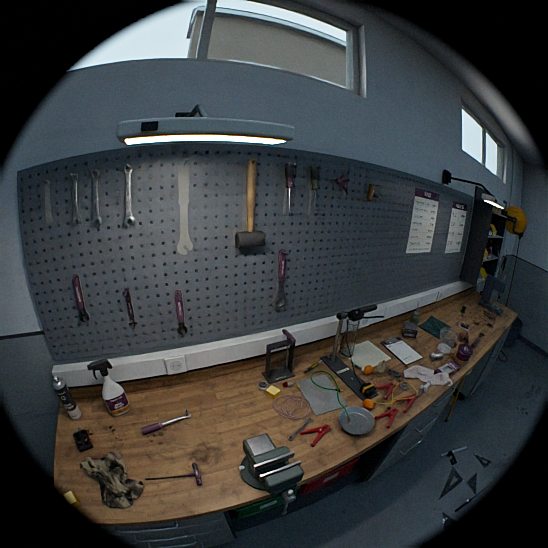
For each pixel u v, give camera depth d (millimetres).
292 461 778
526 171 2363
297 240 1086
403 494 1235
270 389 1087
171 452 758
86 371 830
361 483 1385
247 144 856
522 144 1757
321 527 1085
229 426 911
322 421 955
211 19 593
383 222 1271
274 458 637
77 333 802
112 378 896
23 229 572
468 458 1372
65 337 780
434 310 1884
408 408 976
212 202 875
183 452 769
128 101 607
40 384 778
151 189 776
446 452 1489
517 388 1970
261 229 997
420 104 1107
